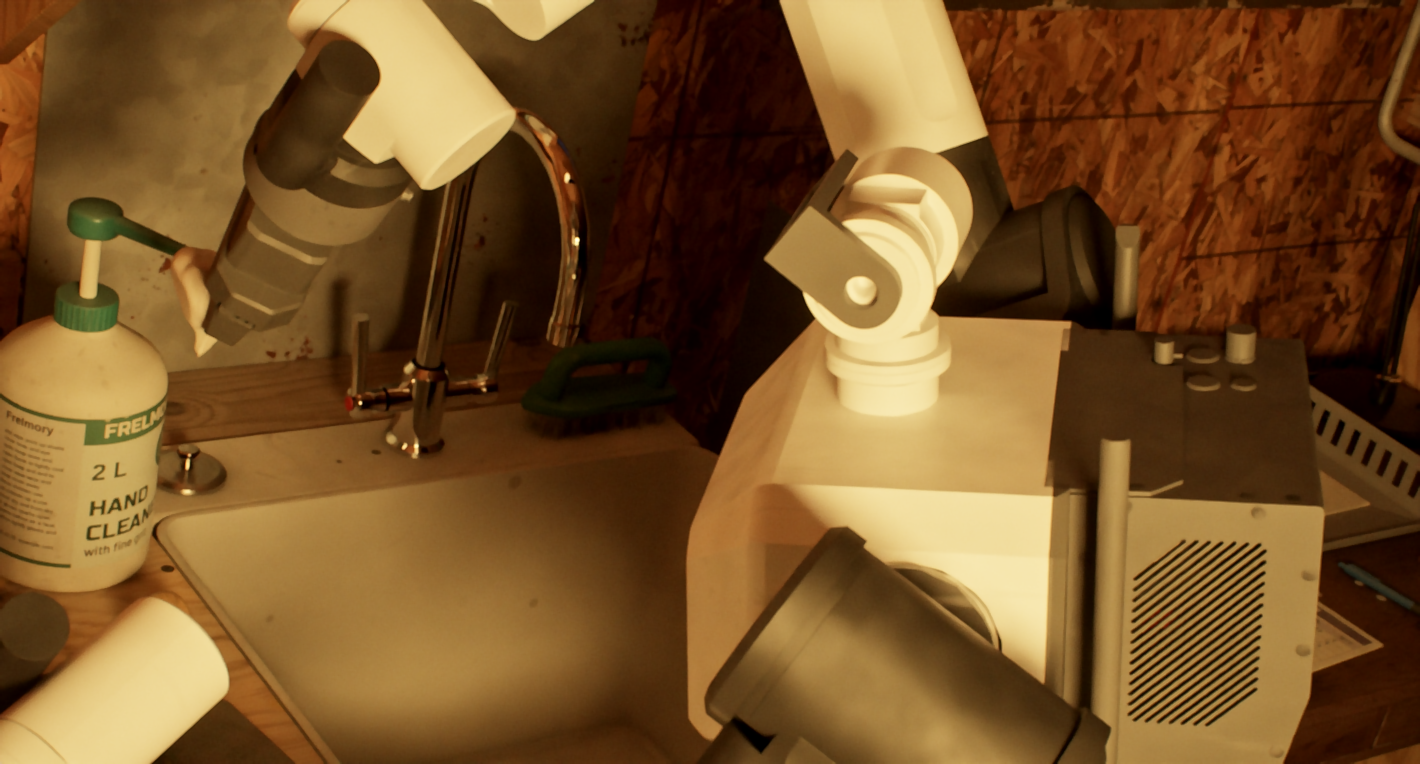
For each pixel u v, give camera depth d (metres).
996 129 2.633
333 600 2.064
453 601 2.145
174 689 1.144
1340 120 2.983
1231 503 1.073
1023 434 1.141
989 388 1.192
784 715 0.972
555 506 2.168
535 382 2.295
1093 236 1.348
